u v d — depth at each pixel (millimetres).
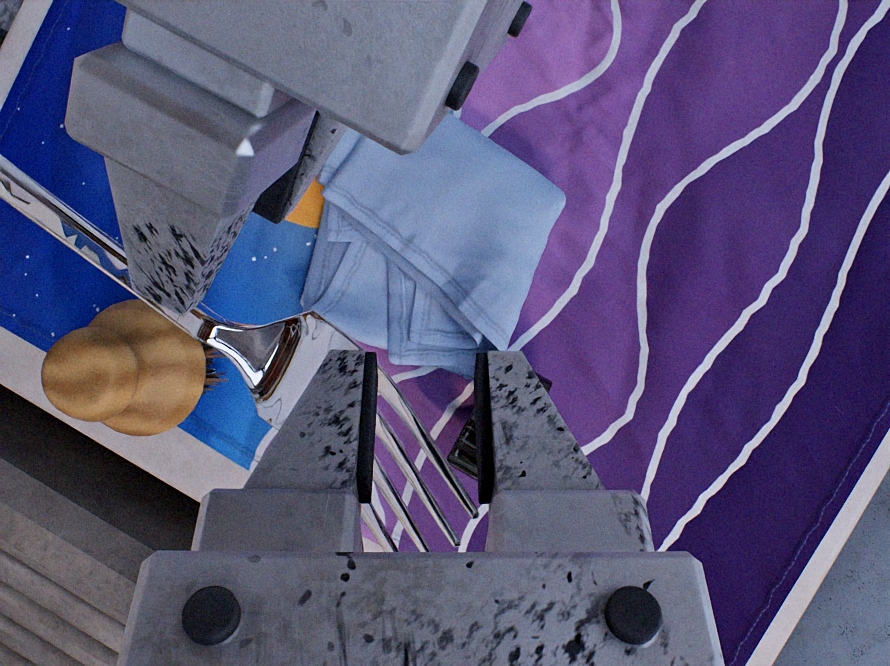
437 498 385
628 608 82
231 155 89
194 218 104
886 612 824
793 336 369
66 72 396
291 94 90
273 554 87
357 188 373
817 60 365
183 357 345
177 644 80
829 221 366
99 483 440
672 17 370
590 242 376
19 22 399
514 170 359
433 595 84
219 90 92
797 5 365
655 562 87
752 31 367
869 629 826
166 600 83
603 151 374
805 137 366
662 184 372
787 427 370
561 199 357
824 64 365
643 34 372
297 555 87
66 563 392
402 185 367
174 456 397
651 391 375
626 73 373
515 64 377
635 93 373
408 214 367
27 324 401
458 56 84
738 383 372
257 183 97
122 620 399
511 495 111
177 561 86
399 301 373
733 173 370
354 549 108
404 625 82
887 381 366
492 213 357
